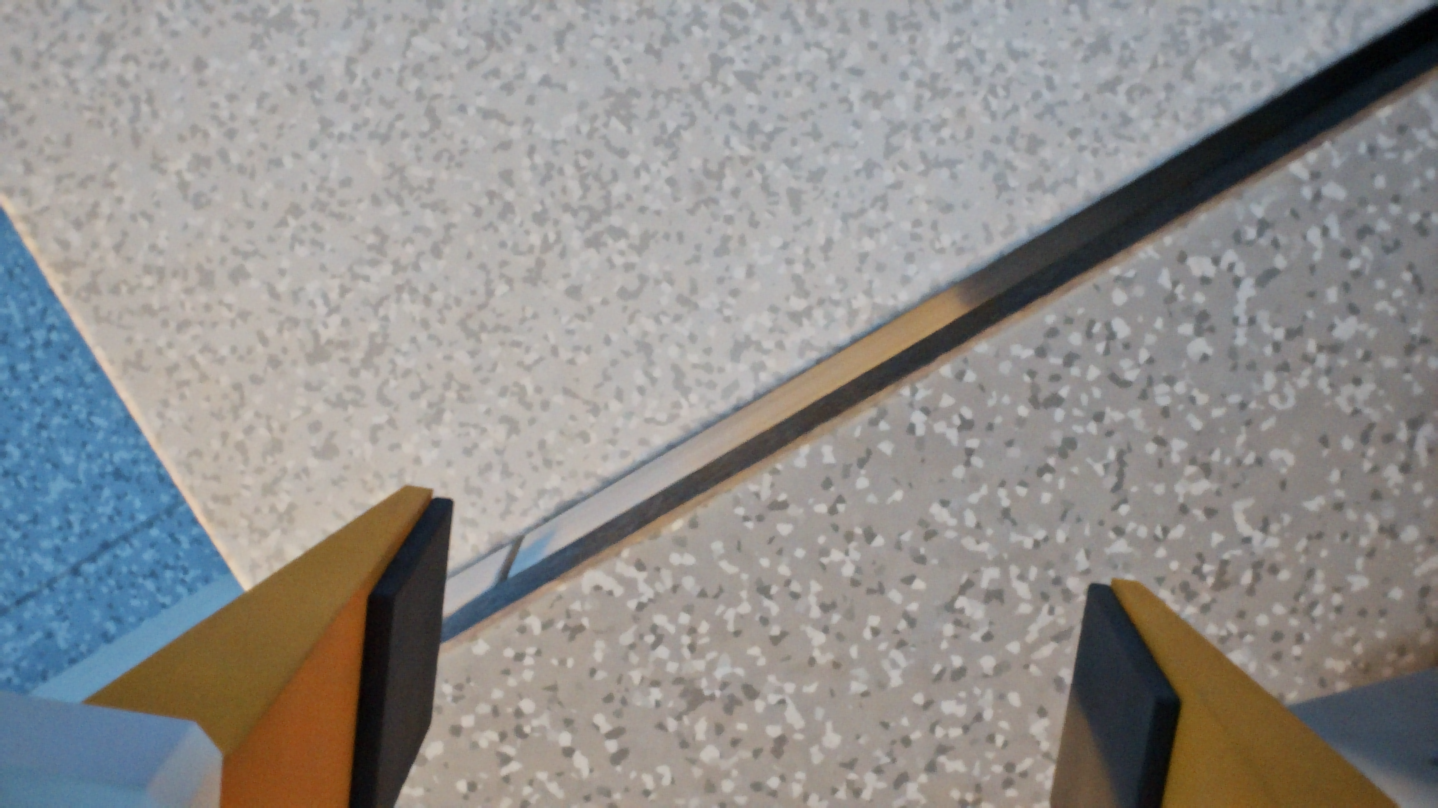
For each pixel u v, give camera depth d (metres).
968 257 0.394
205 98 0.391
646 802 0.416
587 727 0.413
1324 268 0.393
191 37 0.388
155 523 1.348
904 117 0.389
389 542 0.158
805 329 0.397
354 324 0.398
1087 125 0.388
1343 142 0.388
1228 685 0.148
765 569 0.406
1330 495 0.401
